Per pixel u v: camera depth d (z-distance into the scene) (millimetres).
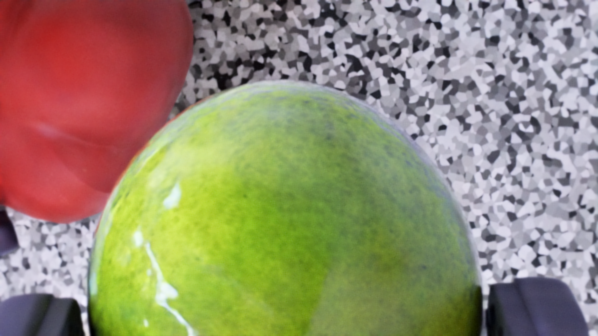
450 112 417
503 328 203
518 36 410
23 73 379
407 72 421
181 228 197
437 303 199
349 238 194
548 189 408
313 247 193
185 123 211
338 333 191
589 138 404
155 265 197
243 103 209
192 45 422
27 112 383
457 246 206
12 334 200
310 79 431
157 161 207
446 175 418
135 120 391
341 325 191
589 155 404
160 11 399
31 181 388
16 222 464
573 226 406
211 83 441
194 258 194
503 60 412
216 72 441
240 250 193
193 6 443
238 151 201
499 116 413
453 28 417
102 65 379
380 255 195
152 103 393
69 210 397
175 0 410
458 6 416
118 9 386
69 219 404
